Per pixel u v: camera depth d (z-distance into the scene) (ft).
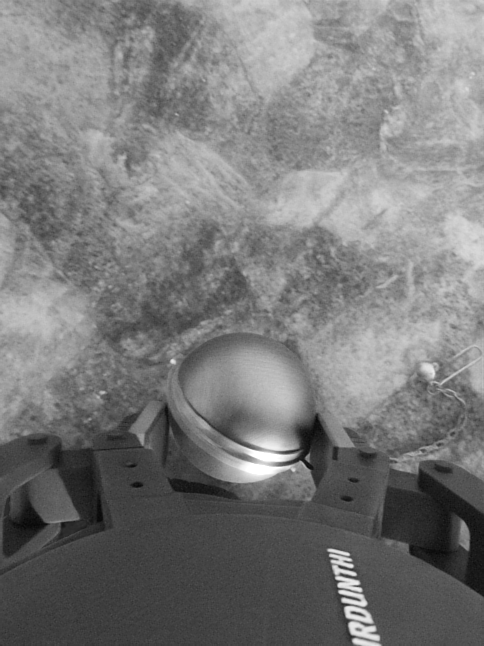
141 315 0.618
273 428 0.456
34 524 0.369
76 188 0.615
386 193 0.614
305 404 0.483
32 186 0.615
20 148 0.614
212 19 0.610
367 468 0.334
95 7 0.610
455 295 0.616
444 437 0.620
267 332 0.618
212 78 0.611
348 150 0.613
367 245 0.615
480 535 0.314
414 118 0.612
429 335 0.617
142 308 0.618
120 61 0.611
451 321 0.617
